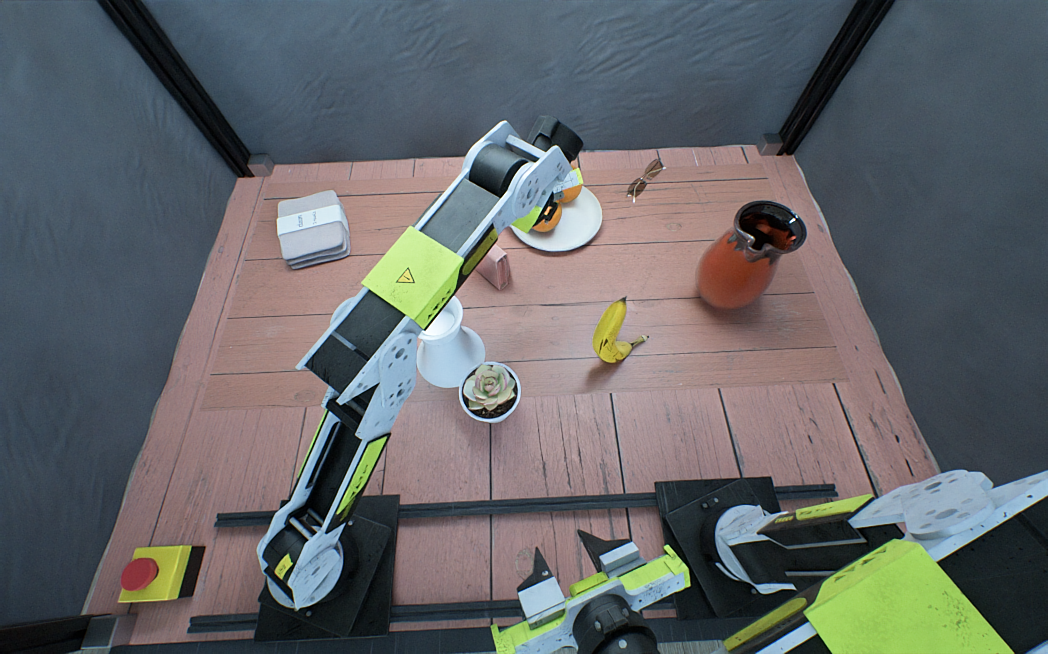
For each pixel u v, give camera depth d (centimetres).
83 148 66.6
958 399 66.9
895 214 76.7
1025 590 22.3
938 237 69.3
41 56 60.9
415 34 79.9
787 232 70.0
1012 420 59.9
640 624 34.5
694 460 72.1
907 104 73.9
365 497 67.6
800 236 67.6
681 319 84.1
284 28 78.3
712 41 83.7
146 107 78.4
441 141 101.0
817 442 73.2
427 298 39.4
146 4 74.0
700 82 91.0
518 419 75.6
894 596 23.1
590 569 65.1
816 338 81.9
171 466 72.7
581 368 79.7
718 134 102.4
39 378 59.2
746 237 67.6
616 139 102.7
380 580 62.5
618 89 91.6
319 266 90.8
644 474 71.2
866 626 23.0
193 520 68.9
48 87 61.7
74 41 65.9
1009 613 22.2
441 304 41.4
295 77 86.1
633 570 41.2
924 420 72.9
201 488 71.0
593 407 76.4
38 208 59.7
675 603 60.8
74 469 63.3
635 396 77.3
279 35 79.2
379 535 63.8
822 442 73.2
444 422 75.5
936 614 22.5
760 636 24.4
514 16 77.9
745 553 50.2
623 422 75.2
